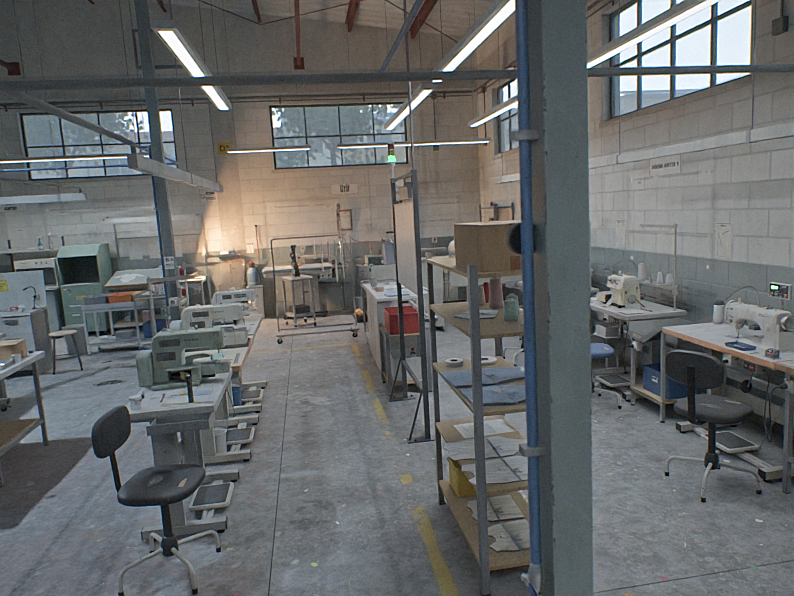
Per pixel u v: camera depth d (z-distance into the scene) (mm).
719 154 4737
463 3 9193
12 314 7161
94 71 9876
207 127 10272
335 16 10109
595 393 5462
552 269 1044
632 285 5364
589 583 1140
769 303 4342
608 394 5414
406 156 10968
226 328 4815
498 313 3034
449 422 3523
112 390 6475
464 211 11190
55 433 5216
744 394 4256
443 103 10861
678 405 3594
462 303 3408
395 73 1810
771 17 4119
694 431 4424
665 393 4695
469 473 2838
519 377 3042
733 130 4563
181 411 3227
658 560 2915
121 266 10351
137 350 8457
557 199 1028
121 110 10101
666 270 5559
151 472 3058
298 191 10658
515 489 2672
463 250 2796
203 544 3292
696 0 3264
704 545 3017
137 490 2860
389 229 11013
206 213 10459
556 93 1003
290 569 3013
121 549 3289
